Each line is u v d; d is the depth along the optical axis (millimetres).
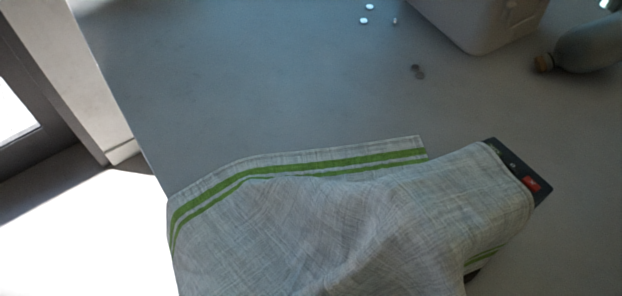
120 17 755
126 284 1215
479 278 459
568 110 587
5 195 1406
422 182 347
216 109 618
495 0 574
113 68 678
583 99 598
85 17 761
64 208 1369
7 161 1386
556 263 463
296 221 477
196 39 710
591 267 457
